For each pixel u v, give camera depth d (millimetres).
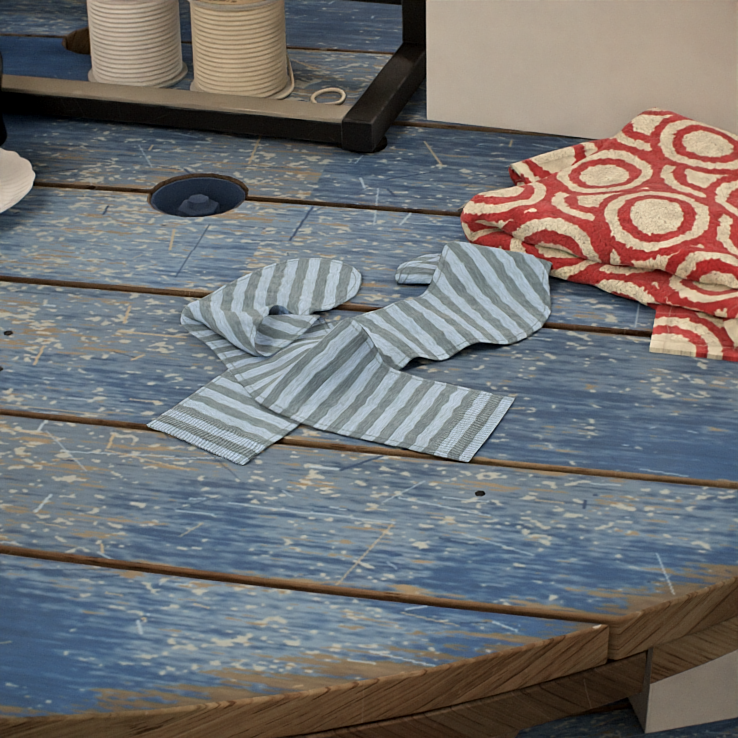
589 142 1407
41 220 1360
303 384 1129
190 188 1422
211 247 1316
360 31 1676
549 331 1206
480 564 994
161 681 917
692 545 1003
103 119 1499
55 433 1112
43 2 1769
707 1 1377
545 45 1436
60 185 1412
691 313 1208
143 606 969
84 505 1047
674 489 1049
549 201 1282
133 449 1096
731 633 1002
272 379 1145
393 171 1417
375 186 1395
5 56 1647
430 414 1120
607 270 1244
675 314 1208
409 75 1512
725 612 986
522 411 1125
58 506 1047
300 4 1742
